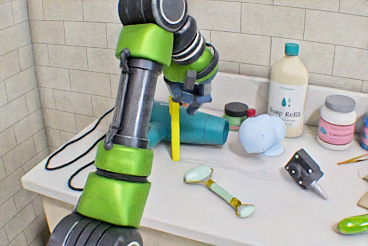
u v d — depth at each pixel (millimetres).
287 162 736
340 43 859
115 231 461
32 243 1350
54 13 1120
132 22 526
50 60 1202
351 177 747
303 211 661
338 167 780
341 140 825
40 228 1386
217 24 954
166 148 858
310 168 695
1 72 1101
